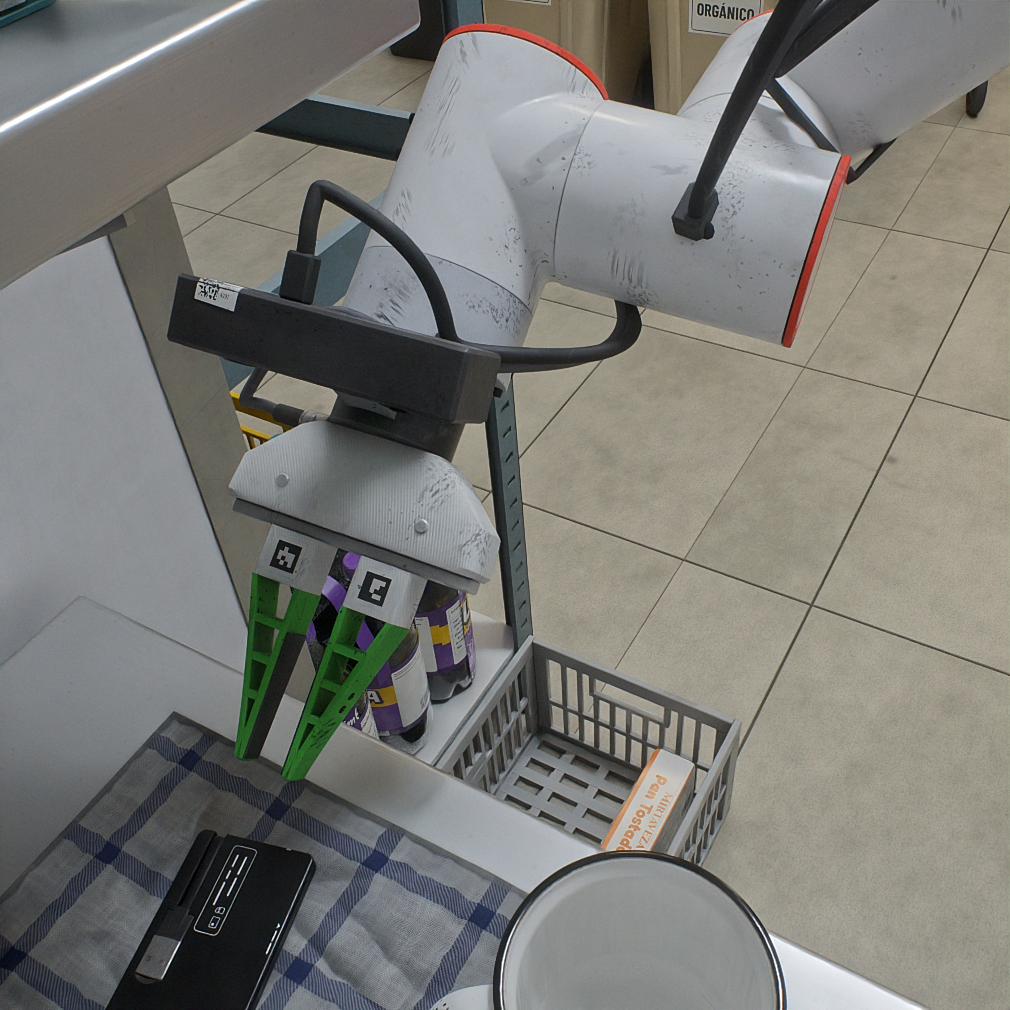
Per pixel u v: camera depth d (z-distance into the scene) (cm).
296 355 38.4
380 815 47.8
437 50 343.4
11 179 21.6
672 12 241.1
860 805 145.5
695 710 133.8
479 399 37.8
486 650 150.1
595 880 37.2
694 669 163.9
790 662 163.6
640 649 167.4
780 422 204.8
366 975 42.5
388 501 44.0
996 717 154.1
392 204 44.6
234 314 39.3
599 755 152.5
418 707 132.8
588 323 233.3
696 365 219.7
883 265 242.2
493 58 44.1
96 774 50.4
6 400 54.2
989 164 272.9
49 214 22.6
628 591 176.3
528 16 265.8
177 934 43.4
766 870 139.6
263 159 303.3
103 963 43.6
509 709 144.1
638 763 149.8
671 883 37.0
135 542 65.4
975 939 131.3
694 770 137.5
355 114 108.6
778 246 40.9
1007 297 229.8
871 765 149.8
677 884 36.9
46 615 61.0
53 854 47.4
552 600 175.9
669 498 191.6
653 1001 40.5
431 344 36.4
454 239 43.1
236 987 41.7
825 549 180.1
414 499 43.7
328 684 43.8
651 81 296.4
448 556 42.8
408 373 36.8
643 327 230.8
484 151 43.5
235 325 39.3
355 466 44.8
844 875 138.4
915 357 216.7
